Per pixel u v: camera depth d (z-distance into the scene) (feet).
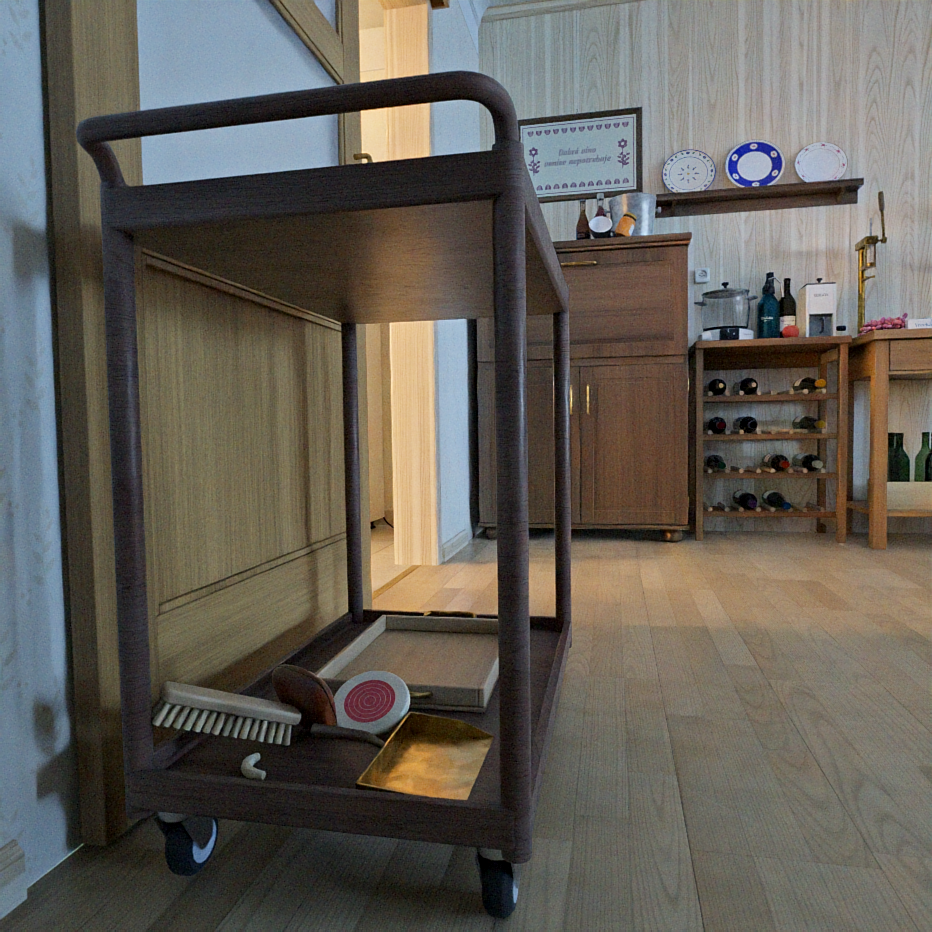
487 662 3.638
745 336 9.942
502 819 2.139
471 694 3.050
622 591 6.999
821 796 3.089
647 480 9.767
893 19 10.050
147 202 2.281
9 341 2.487
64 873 2.628
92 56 2.682
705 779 3.257
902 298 10.218
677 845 2.748
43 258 2.637
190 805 2.365
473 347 10.783
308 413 4.689
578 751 3.562
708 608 6.296
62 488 2.725
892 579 7.326
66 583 2.742
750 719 3.912
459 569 8.224
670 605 6.423
